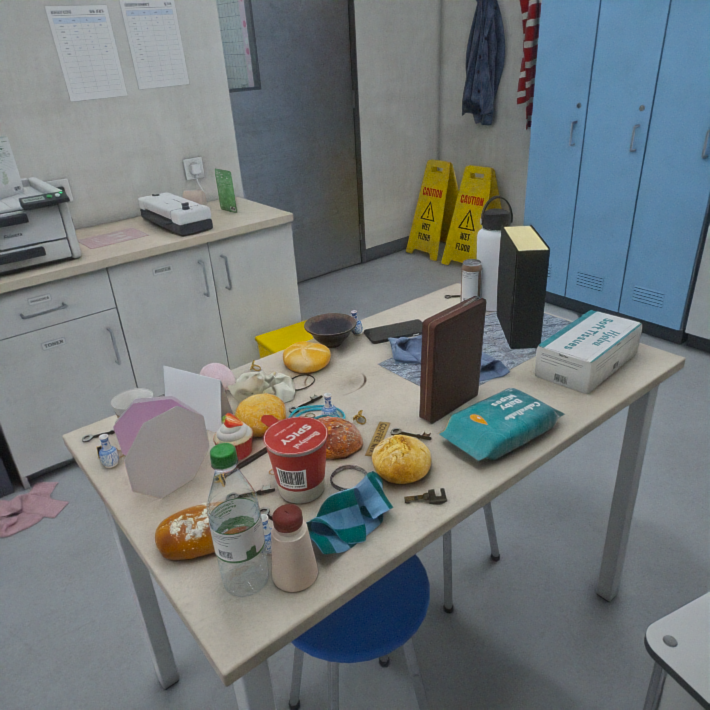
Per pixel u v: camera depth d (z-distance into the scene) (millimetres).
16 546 1914
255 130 3315
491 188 3784
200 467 1045
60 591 1744
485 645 1518
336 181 3766
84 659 1547
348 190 3847
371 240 4106
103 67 2260
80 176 2333
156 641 1388
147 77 2366
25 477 2144
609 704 1376
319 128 3565
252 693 792
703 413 2351
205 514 871
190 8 2385
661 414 2359
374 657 1027
